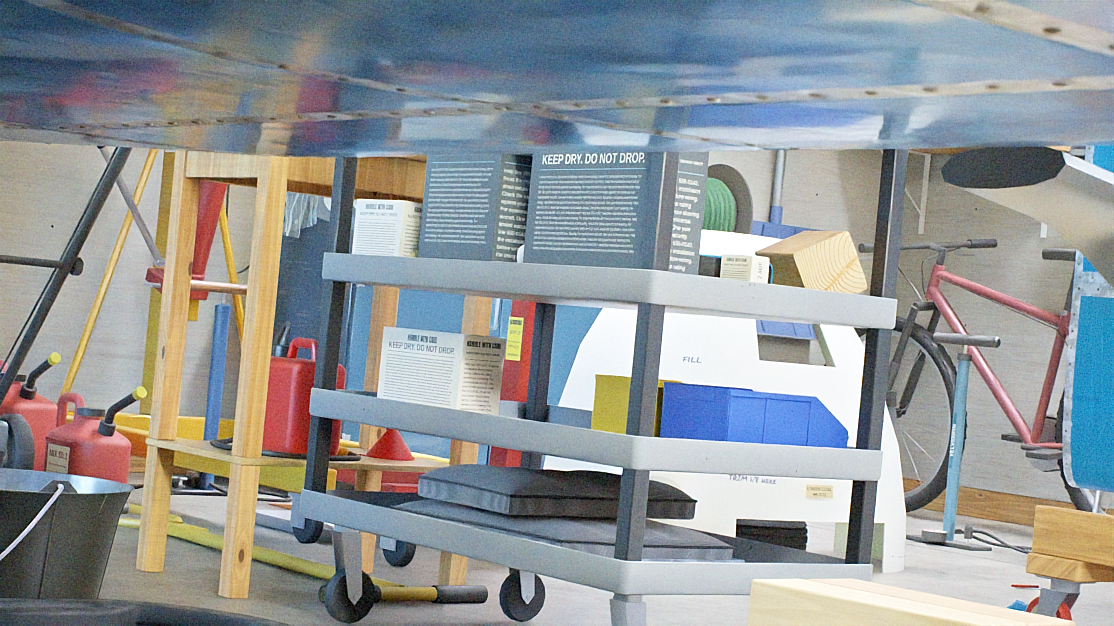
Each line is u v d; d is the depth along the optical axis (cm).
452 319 598.0
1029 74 77.4
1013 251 740.5
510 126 116.3
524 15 77.0
